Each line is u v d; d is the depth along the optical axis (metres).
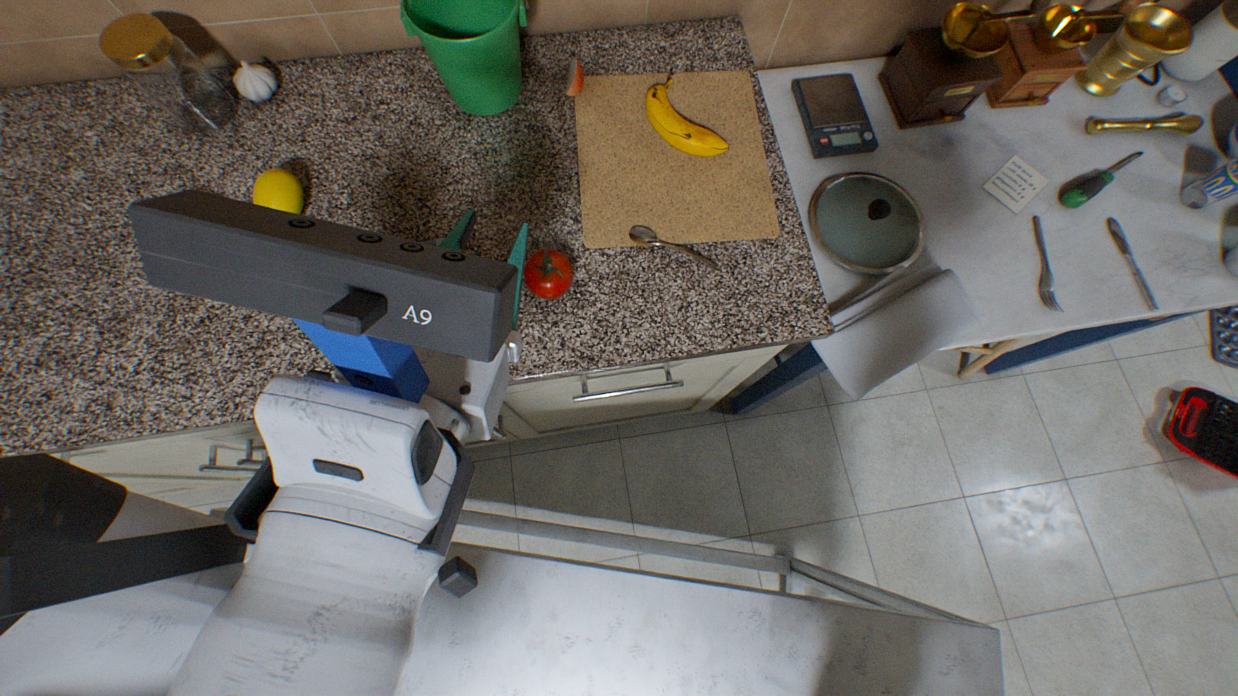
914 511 1.448
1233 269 0.842
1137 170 0.909
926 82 0.847
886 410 1.536
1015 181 0.893
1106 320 0.818
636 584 0.653
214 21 0.713
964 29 0.840
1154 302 0.822
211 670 0.184
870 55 0.973
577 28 0.815
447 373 0.277
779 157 0.752
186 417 0.615
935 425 1.525
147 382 0.627
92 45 0.717
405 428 0.197
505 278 0.171
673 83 0.786
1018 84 0.893
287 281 0.166
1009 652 1.346
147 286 0.665
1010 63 0.898
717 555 1.271
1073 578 1.405
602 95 0.775
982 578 1.399
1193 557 1.430
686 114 0.768
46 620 0.176
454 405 0.270
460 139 0.747
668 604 0.647
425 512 0.229
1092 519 1.455
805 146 0.906
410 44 0.795
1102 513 1.460
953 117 0.920
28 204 0.696
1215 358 1.609
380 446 0.197
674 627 0.639
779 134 0.912
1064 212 0.878
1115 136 0.930
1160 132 0.936
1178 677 1.338
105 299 0.658
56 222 0.689
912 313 0.750
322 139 0.741
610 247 0.699
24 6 0.655
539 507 1.425
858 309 0.773
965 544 1.425
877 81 0.955
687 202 0.722
